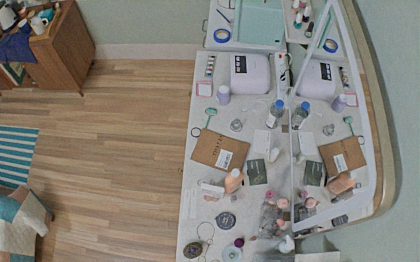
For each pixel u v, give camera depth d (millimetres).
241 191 1128
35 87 2028
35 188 1844
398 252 393
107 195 1850
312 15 1015
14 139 2012
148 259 1668
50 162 1940
